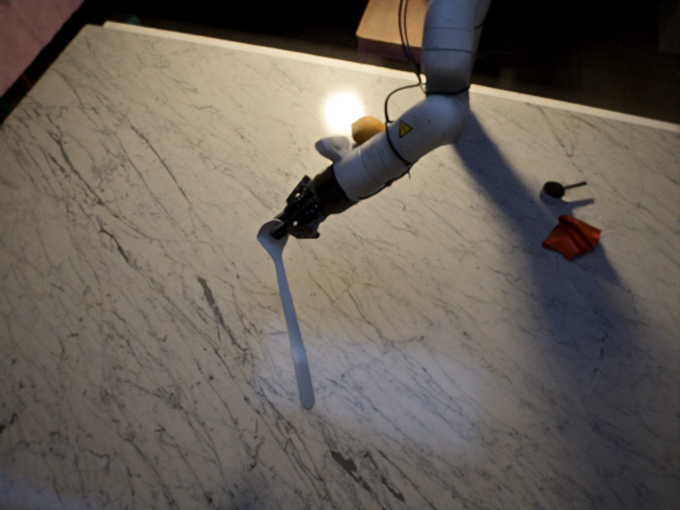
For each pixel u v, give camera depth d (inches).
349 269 41.20
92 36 56.50
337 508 32.19
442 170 46.61
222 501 32.34
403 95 51.69
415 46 72.75
